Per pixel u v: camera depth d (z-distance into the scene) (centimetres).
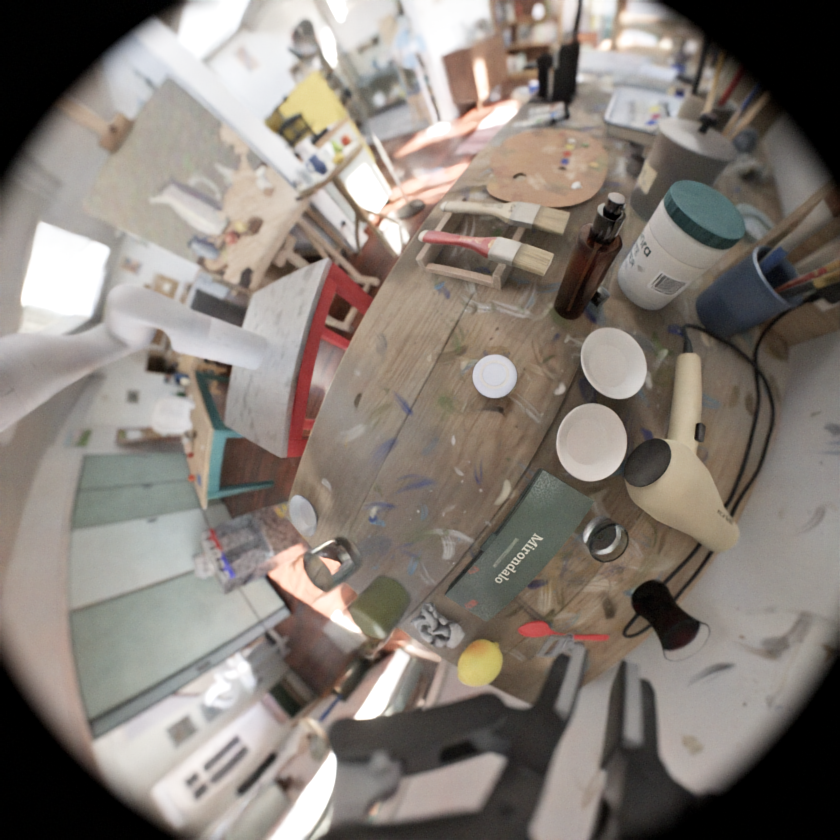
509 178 23.6
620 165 15.2
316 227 136.0
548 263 18.8
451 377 27.3
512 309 24.3
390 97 168.2
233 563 107.1
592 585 18.0
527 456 23.1
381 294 32.6
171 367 369.9
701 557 11.7
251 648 170.5
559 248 21.5
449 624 23.4
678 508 10.3
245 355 37.2
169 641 68.6
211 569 90.6
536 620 20.1
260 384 41.1
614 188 16.6
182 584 118.1
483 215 26.0
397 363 30.5
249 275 79.0
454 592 22.8
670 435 14.0
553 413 22.1
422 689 97.5
